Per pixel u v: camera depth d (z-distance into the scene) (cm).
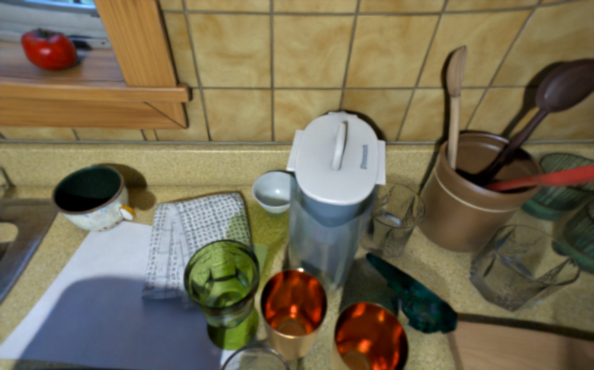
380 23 46.9
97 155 60.5
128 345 47.6
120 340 48.0
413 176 65.9
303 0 44.6
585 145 62.5
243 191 65.9
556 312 52.2
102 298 51.8
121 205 54.7
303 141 44.1
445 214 53.4
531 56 51.3
